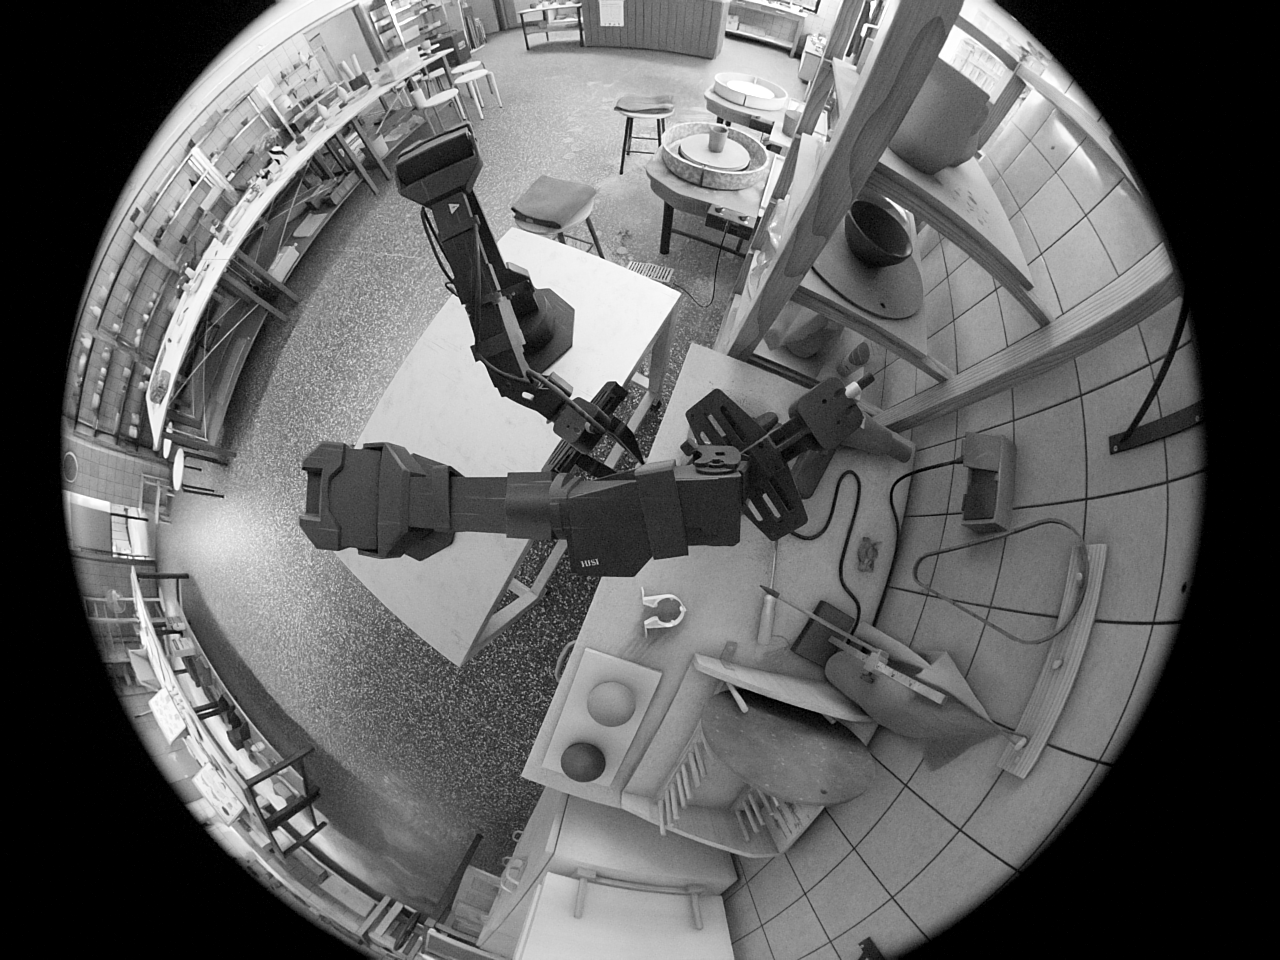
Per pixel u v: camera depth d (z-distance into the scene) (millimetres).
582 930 173
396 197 1785
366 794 996
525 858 467
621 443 486
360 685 1186
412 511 242
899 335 471
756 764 297
